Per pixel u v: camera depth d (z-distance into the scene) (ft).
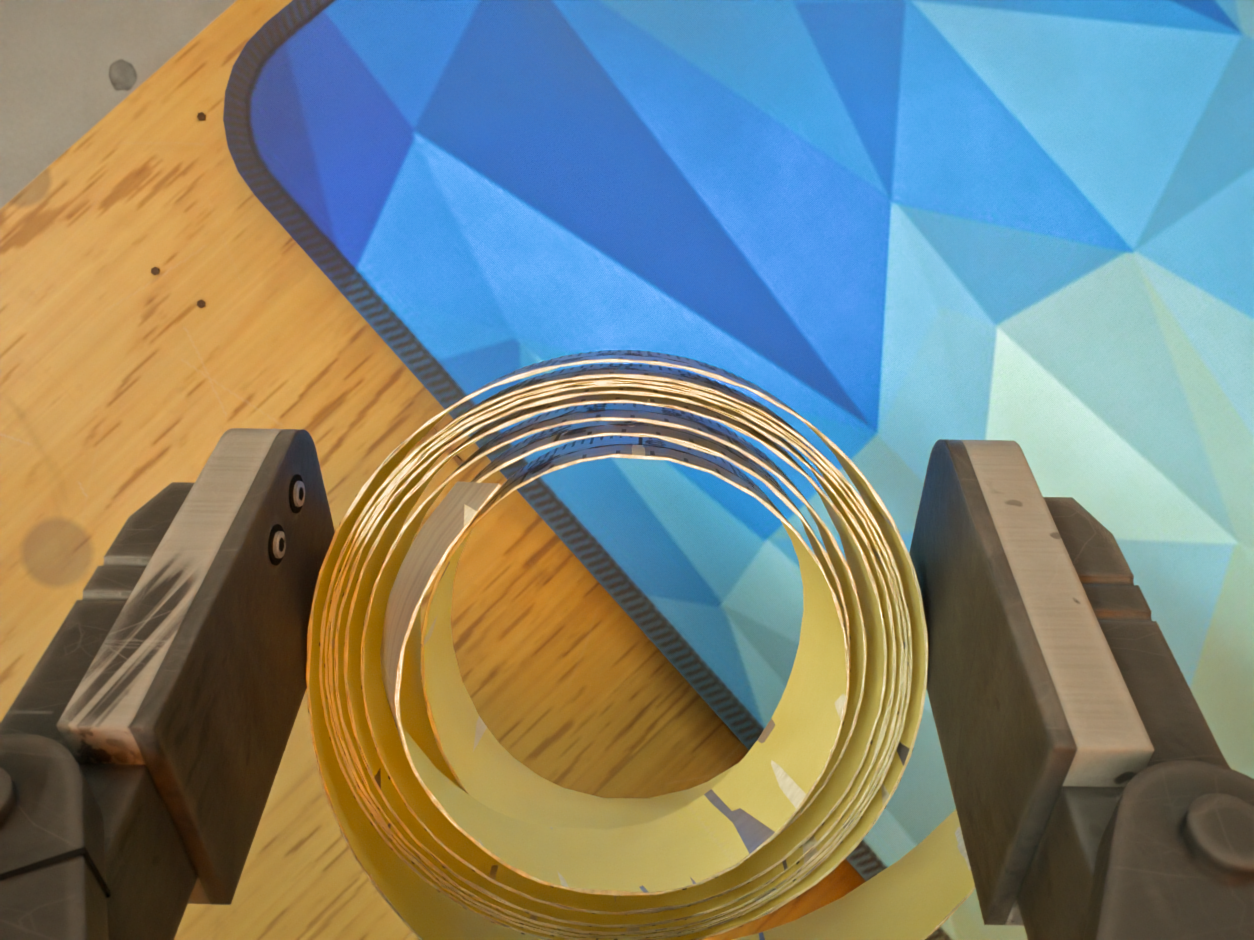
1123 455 0.582
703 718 0.573
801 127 0.565
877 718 0.328
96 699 0.234
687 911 0.342
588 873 0.307
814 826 0.336
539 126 0.552
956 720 0.296
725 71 0.561
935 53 0.571
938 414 0.572
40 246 0.540
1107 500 0.581
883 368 0.569
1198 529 0.586
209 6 3.399
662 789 0.571
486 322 0.550
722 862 0.314
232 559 0.271
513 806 0.351
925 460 0.572
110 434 0.543
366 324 0.555
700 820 0.343
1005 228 0.575
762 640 0.564
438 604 0.343
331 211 0.542
